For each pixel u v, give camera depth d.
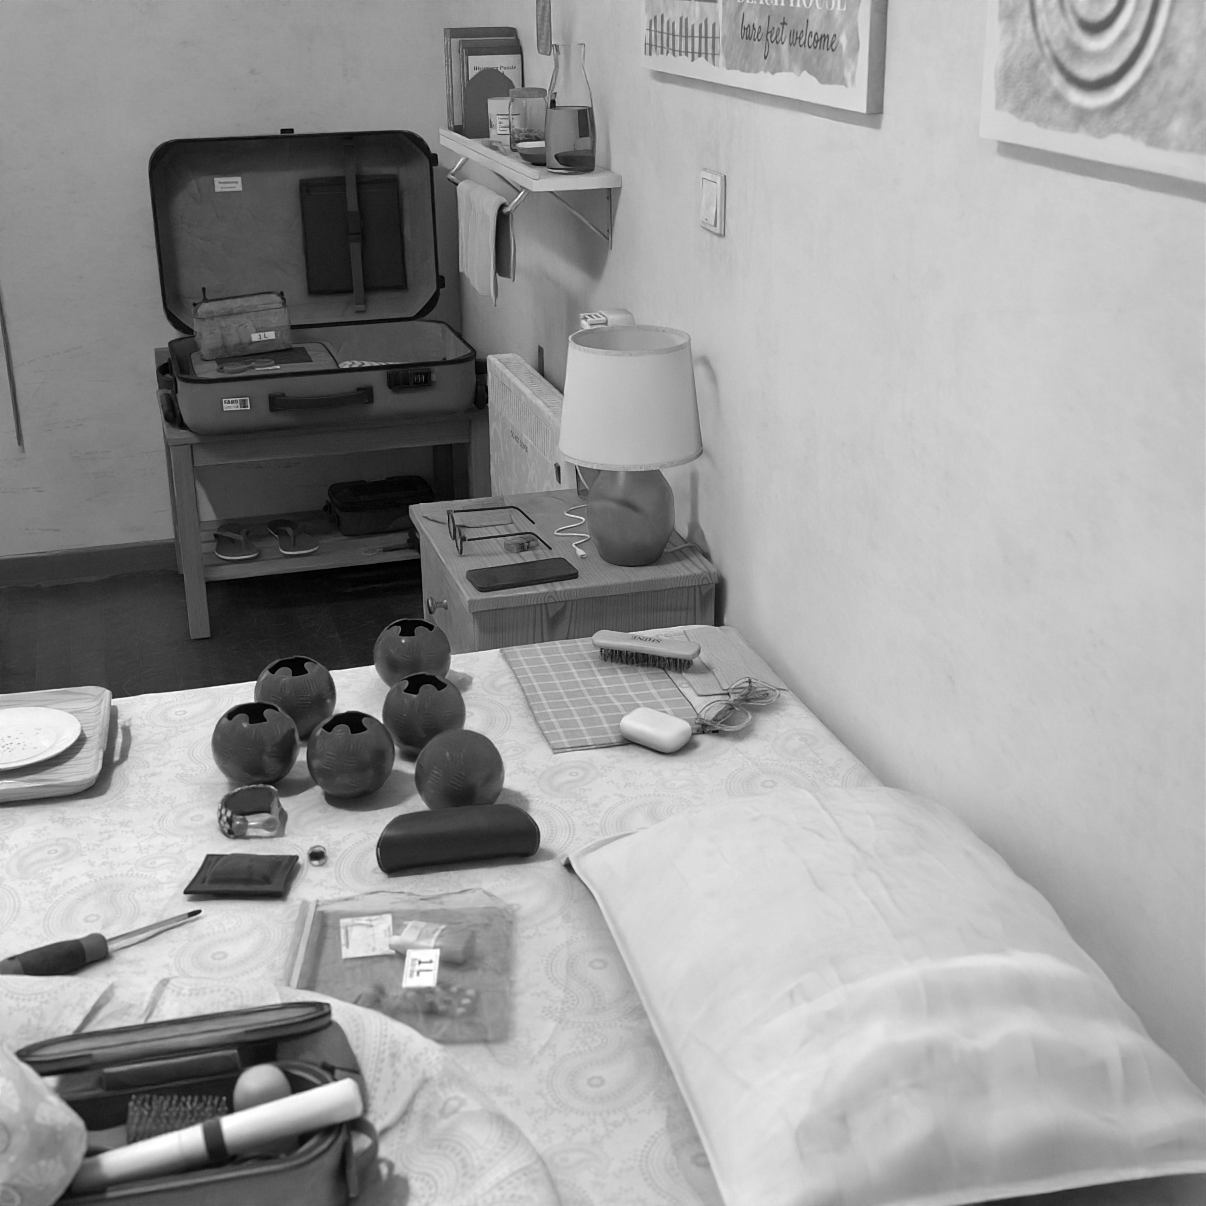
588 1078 1.446
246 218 3.862
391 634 2.143
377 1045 1.361
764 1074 1.284
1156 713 1.458
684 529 2.639
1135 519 1.455
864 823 1.534
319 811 1.894
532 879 1.751
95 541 4.034
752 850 1.510
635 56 2.605
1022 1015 1.298
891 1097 1.243
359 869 1.772
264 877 1.727
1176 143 1.309
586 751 2.023
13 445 3.902
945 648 1.828
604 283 2.904
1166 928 1.481
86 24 3.640
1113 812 1.543
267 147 3.821
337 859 1.793
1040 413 1.585
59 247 3.781
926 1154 1.220
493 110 3.139
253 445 3.563
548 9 2.871
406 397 3.537
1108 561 1.503
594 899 1.715
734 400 2.362
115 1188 1.166
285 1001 1.416
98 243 3.802
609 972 1.593
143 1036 1.361
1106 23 1.379
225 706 2.160
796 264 2.098
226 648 3.622
